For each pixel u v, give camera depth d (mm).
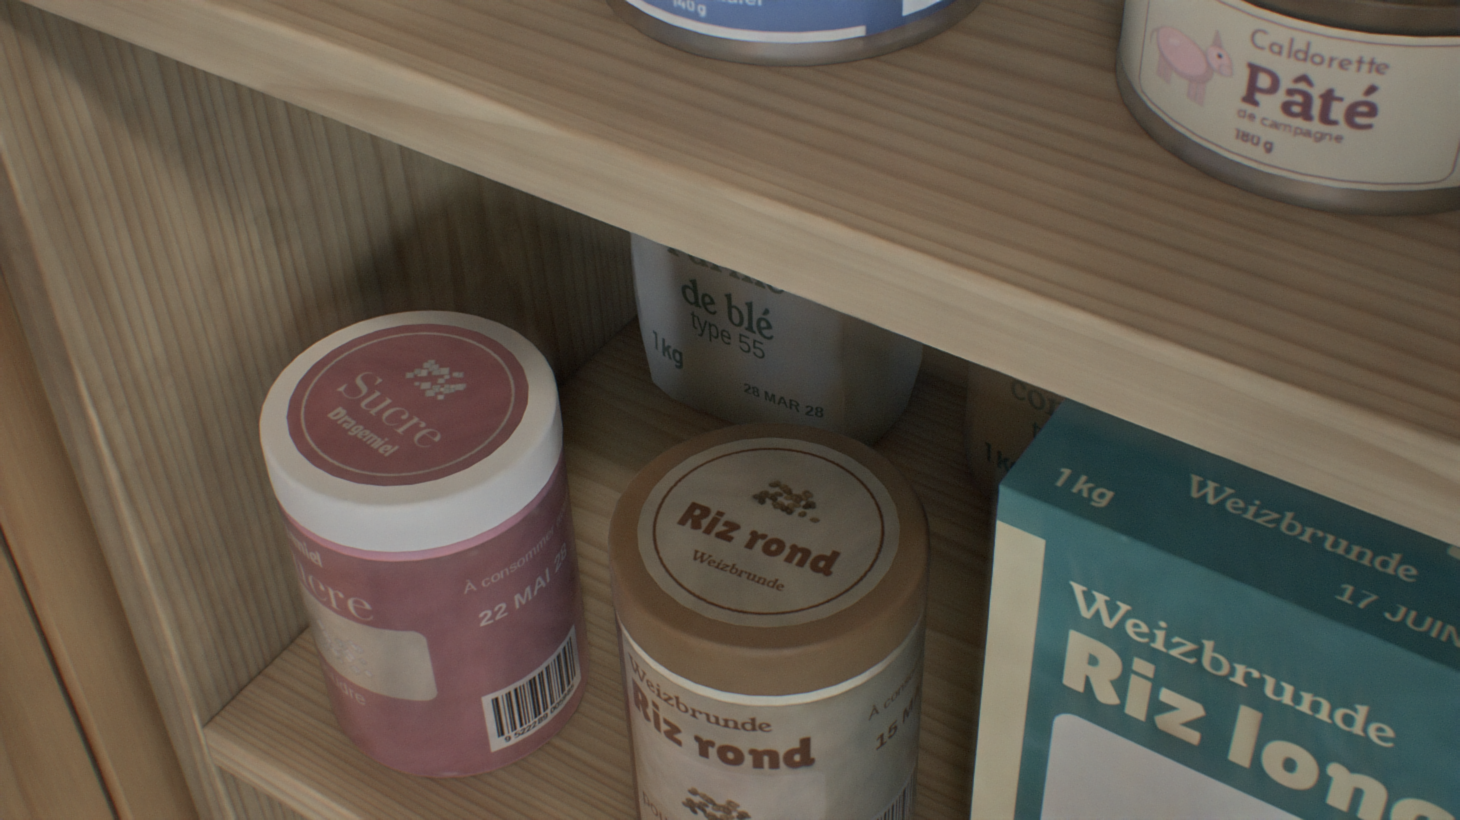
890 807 576
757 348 717
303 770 639
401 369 593
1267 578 421
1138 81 358
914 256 334
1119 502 440
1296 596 417
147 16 423
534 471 571
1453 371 306
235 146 569
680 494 548
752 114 368
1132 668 458
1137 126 361
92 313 543
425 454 564
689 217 361
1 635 594
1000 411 686
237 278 591
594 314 784
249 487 632
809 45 378
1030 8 394
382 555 563
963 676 660
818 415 727
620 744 643
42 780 634
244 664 664
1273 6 320
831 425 728
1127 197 344
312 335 632
